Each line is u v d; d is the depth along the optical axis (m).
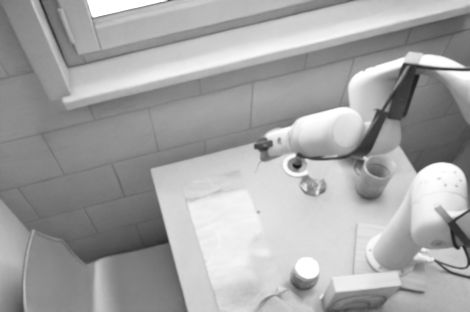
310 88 1.223
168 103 1.138
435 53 1.228
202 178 1.206
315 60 1.137
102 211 1.489
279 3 1.040
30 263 1.080
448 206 0.735
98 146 1.211
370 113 0.663
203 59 1.048
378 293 0.915
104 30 0.987
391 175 1.048
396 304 0.998
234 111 1.226
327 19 1.083
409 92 0.683
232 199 1.162
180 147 1.302
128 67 1.055
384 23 1.060
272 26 1.086
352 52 1.145
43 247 1.144
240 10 1.030
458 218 0.695
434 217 0.734
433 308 0.987
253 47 1.055
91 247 1.681
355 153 0.684
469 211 0.683
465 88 0.584
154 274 1.401
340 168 1.188
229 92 1.159
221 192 1.176
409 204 0.846
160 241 1.778
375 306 0.995
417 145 1.634
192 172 1.219
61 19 0.933
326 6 1.107
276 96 1.217
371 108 0.660
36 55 0.914
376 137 0.665
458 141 1.685
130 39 1.023
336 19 1.080
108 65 1.063
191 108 1.174
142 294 1.380
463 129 1.618
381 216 1.108
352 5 1.101
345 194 1.147
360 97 0.664
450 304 0.988
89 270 1.381
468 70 0.573
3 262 1.193
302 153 0.772
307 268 0.974
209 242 1.106
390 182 1.154
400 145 1.604
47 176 1.265
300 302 0.991
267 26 1.087
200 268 1.078
